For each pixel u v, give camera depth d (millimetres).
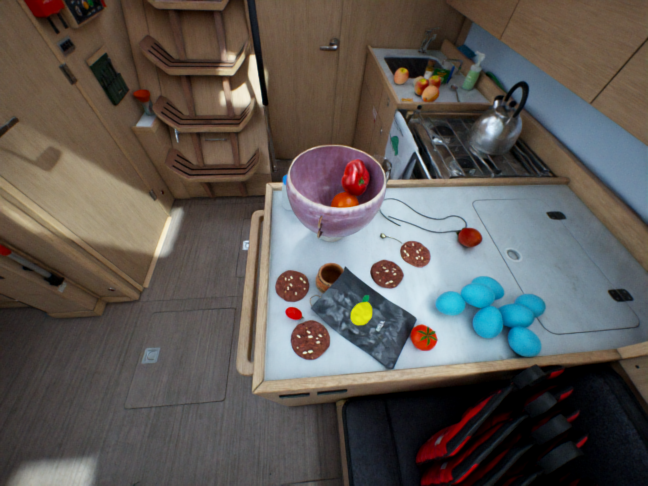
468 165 1014
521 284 681
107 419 1182
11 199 869
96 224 1229
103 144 1293
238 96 1694
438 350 571
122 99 1455
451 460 509
